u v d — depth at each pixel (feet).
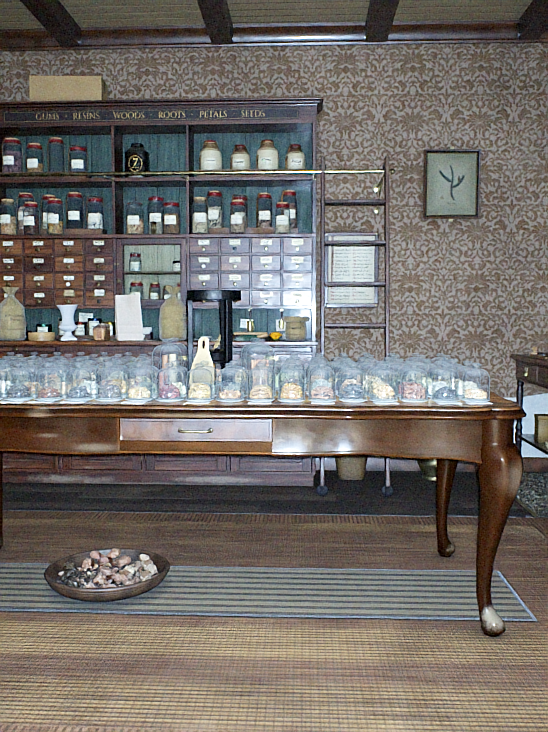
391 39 15.607
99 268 15.566
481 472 7.712
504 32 15.456
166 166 16.041
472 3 14.483
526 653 7.457
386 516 12.592
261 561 10.281
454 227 15.941
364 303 16.115
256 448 7.794
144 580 9.034
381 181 14.865
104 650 7.528
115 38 15.840
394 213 15.968
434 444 7.722
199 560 10.320
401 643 7.696
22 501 13.647
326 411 7.527
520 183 15.804
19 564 10.093
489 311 16.037
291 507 13.249
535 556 10.480
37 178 15.600
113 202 15.411
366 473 16.124
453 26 15.408
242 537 11.396
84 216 16.210
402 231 15.998
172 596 8.956
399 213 15.969
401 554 10.582
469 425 7.669
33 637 7.825
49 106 15.241
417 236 15.982
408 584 9.360
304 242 15.323
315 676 6.990
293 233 15.276
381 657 7.380
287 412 7.555
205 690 6.725
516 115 15.697
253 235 15.315
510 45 15.590
